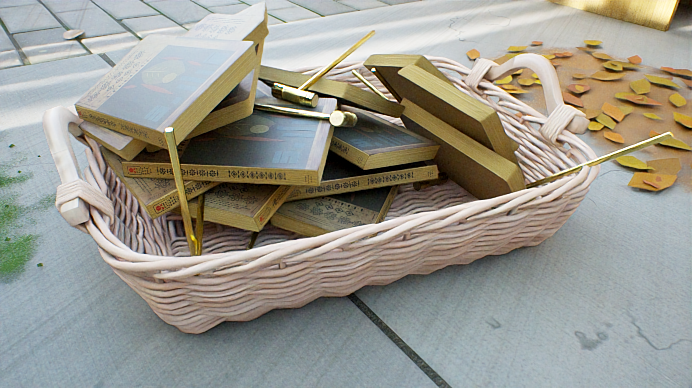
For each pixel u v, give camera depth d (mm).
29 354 437
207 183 476
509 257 563
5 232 569
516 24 1323
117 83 493
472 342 464
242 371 430
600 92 947
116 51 1056
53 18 1231
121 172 479
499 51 1140
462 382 429
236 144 474
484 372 438
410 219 434
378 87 764
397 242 440
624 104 905
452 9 1424
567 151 572
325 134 476
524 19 1365
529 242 560
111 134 459
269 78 586
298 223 523
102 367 429
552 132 579
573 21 1365
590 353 459
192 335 460
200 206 460
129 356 439
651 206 655
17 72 947
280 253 391
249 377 426
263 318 479
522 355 454
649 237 602
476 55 1093
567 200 499
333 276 437
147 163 465
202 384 419
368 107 557
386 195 579
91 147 515
